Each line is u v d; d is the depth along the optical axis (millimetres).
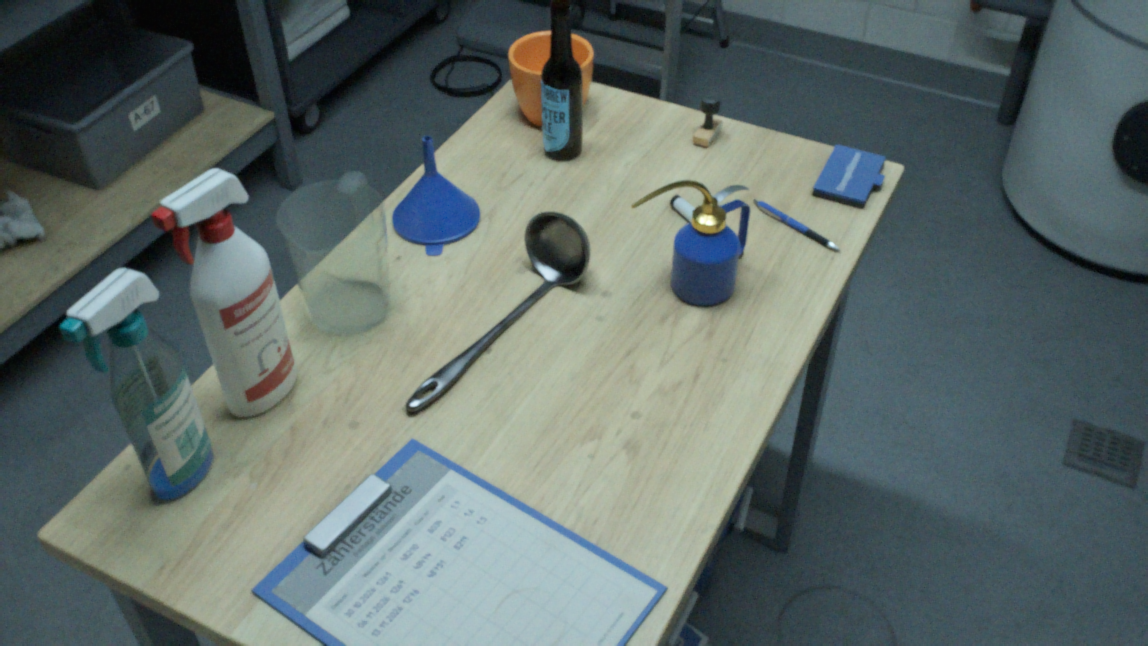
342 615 1028
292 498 1132
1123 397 2359
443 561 1070
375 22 3248
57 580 2065
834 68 3324
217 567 1073
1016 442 2275
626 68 3341
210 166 2605
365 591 1047
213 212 1053
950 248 2718
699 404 1217
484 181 1517
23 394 2407
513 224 1449
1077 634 1956
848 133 3078
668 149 1566
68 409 2374
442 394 1233
